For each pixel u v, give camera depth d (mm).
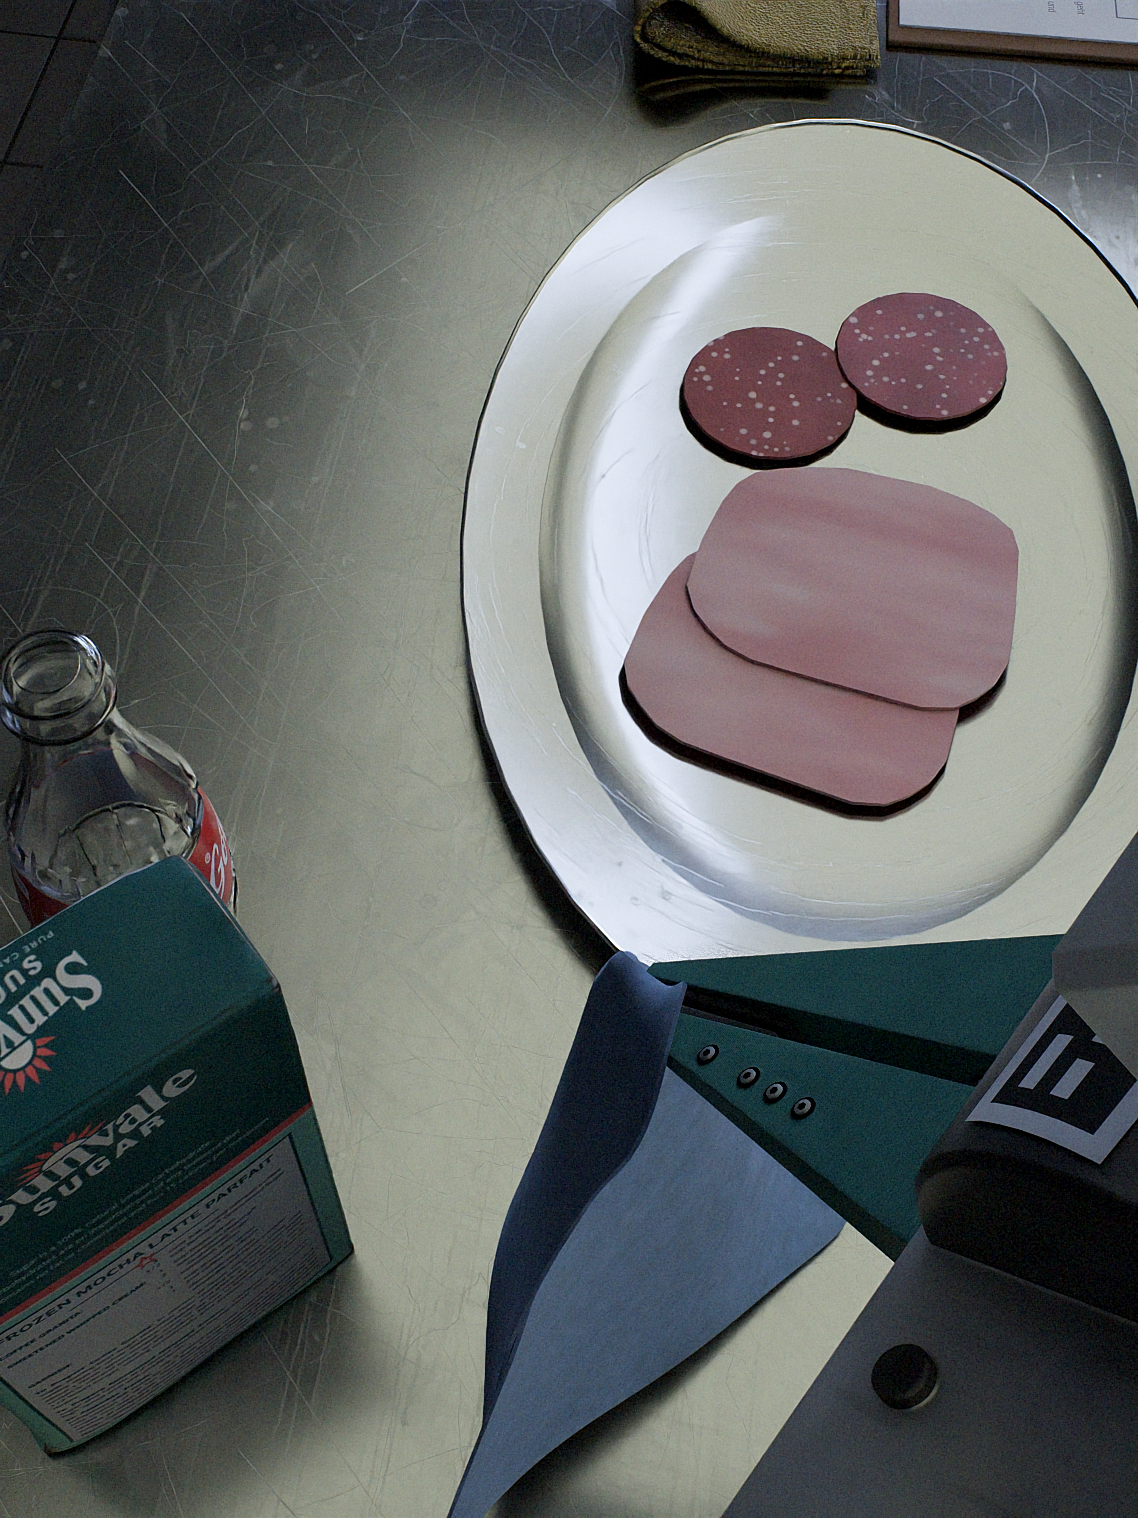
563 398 636
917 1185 174
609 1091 283
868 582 602
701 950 527
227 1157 386
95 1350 415
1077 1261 162
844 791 563
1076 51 746
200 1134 370
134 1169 362
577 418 635
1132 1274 156
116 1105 334
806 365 652
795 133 698
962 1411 165
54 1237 360
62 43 2060
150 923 348
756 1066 253
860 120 700
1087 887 540
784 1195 483
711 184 687
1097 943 104
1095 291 662
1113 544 614
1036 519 624
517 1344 341
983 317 669
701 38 733
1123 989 102
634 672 584
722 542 609
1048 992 176
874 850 558
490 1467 387
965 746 578
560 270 658
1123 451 630
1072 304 662
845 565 605
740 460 635
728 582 600
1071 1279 165
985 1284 175
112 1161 353
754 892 545
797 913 541
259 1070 366
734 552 607
